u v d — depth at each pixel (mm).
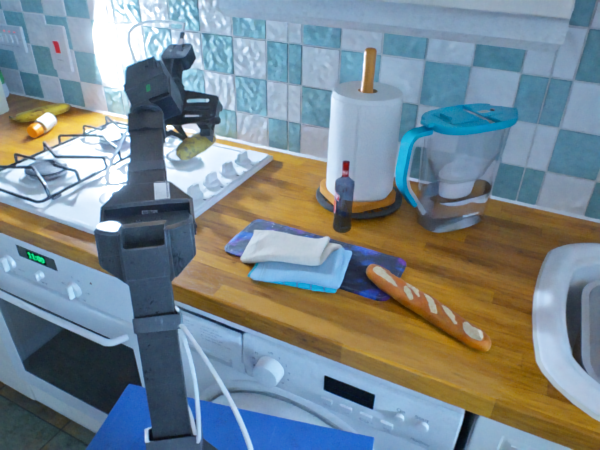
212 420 791
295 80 1260
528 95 1032
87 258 962
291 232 1022
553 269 905
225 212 1091
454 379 704
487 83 1057
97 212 1064
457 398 701
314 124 1296
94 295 1021
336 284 842
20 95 1776
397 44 1103
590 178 1054
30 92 1751
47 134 1461
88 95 1625
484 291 874
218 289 865
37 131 1422
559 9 675
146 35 1402
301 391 888
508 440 728
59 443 1585
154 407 521
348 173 970
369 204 1066
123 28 1427
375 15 814
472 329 761
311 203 1133
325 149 1318
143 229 493
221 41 1302
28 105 1683
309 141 1328
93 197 1120
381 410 810
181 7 1306
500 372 716
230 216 1077
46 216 1050
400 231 1038
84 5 1451
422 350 751
